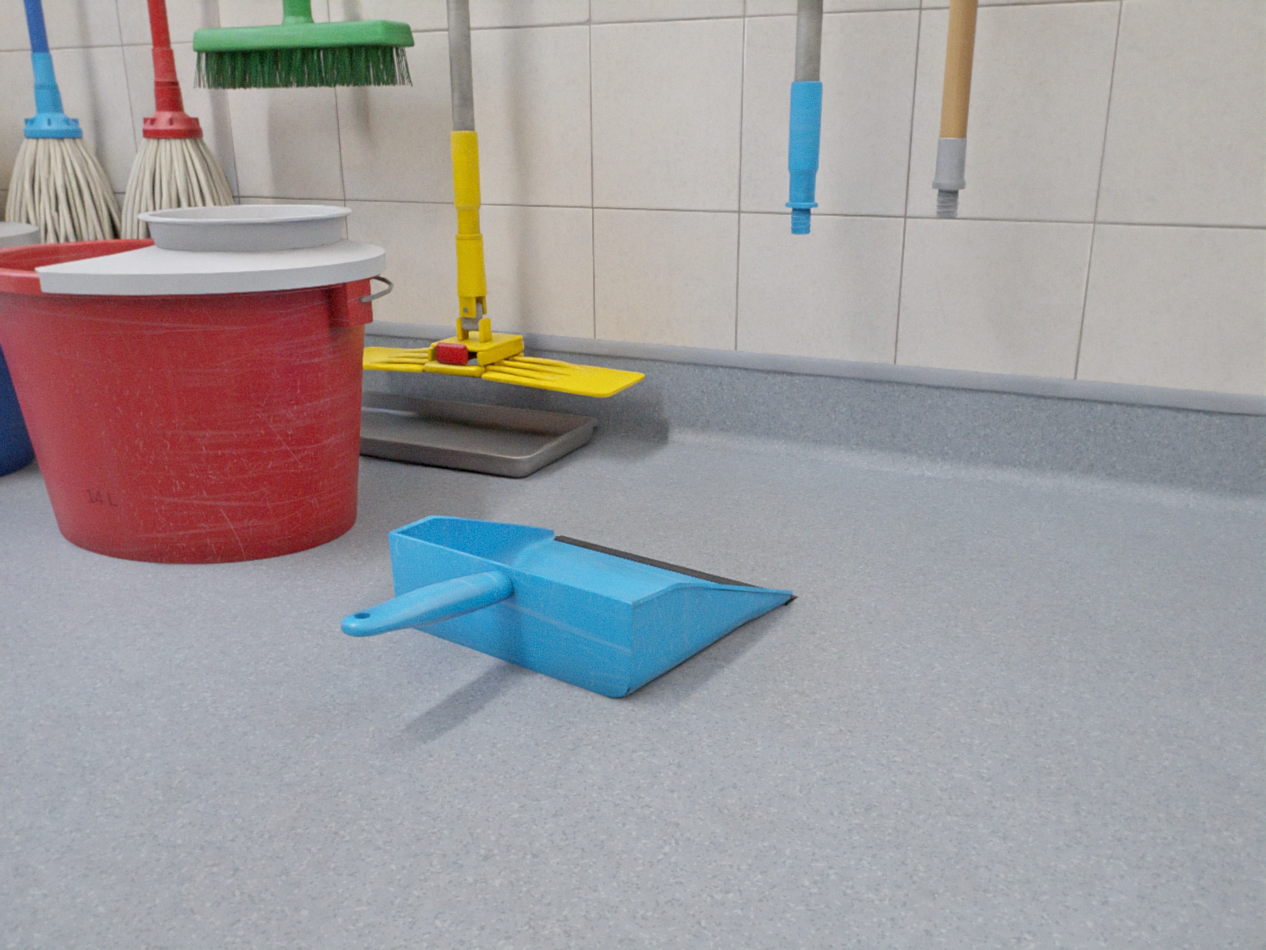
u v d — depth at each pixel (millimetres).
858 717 688
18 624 821
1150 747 654
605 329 1296
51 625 819
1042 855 558
